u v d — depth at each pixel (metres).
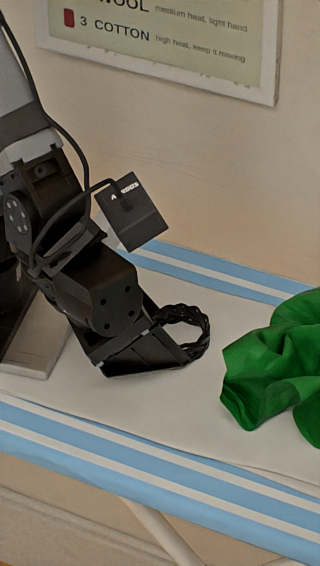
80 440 1.405
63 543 2.255
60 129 1.288
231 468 1.375
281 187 1.617
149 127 1.650
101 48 1.595
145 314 1.392
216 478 1.366
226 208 1.675
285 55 1.500
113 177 1.726
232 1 1.475
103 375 1.472
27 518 2.256
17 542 2.316
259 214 1.657
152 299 1.562
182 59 1.553
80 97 1.669
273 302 1.559
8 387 1.458
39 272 1.324
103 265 1.305
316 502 1.341
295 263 1.680
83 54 1.604
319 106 1.522
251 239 1.688
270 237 1.672
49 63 1.657
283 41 1.490
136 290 1.313
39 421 1.425
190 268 1.604
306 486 1.356
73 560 2.273
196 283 1.585
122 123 1.665
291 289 1.576
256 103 1.558
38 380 1.466
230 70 1.533
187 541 2.128
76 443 1.402
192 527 2.100
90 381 1.465
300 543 1.306
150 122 1.645
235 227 1.687
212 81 1.547
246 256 1.708
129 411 1.432
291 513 1.331
